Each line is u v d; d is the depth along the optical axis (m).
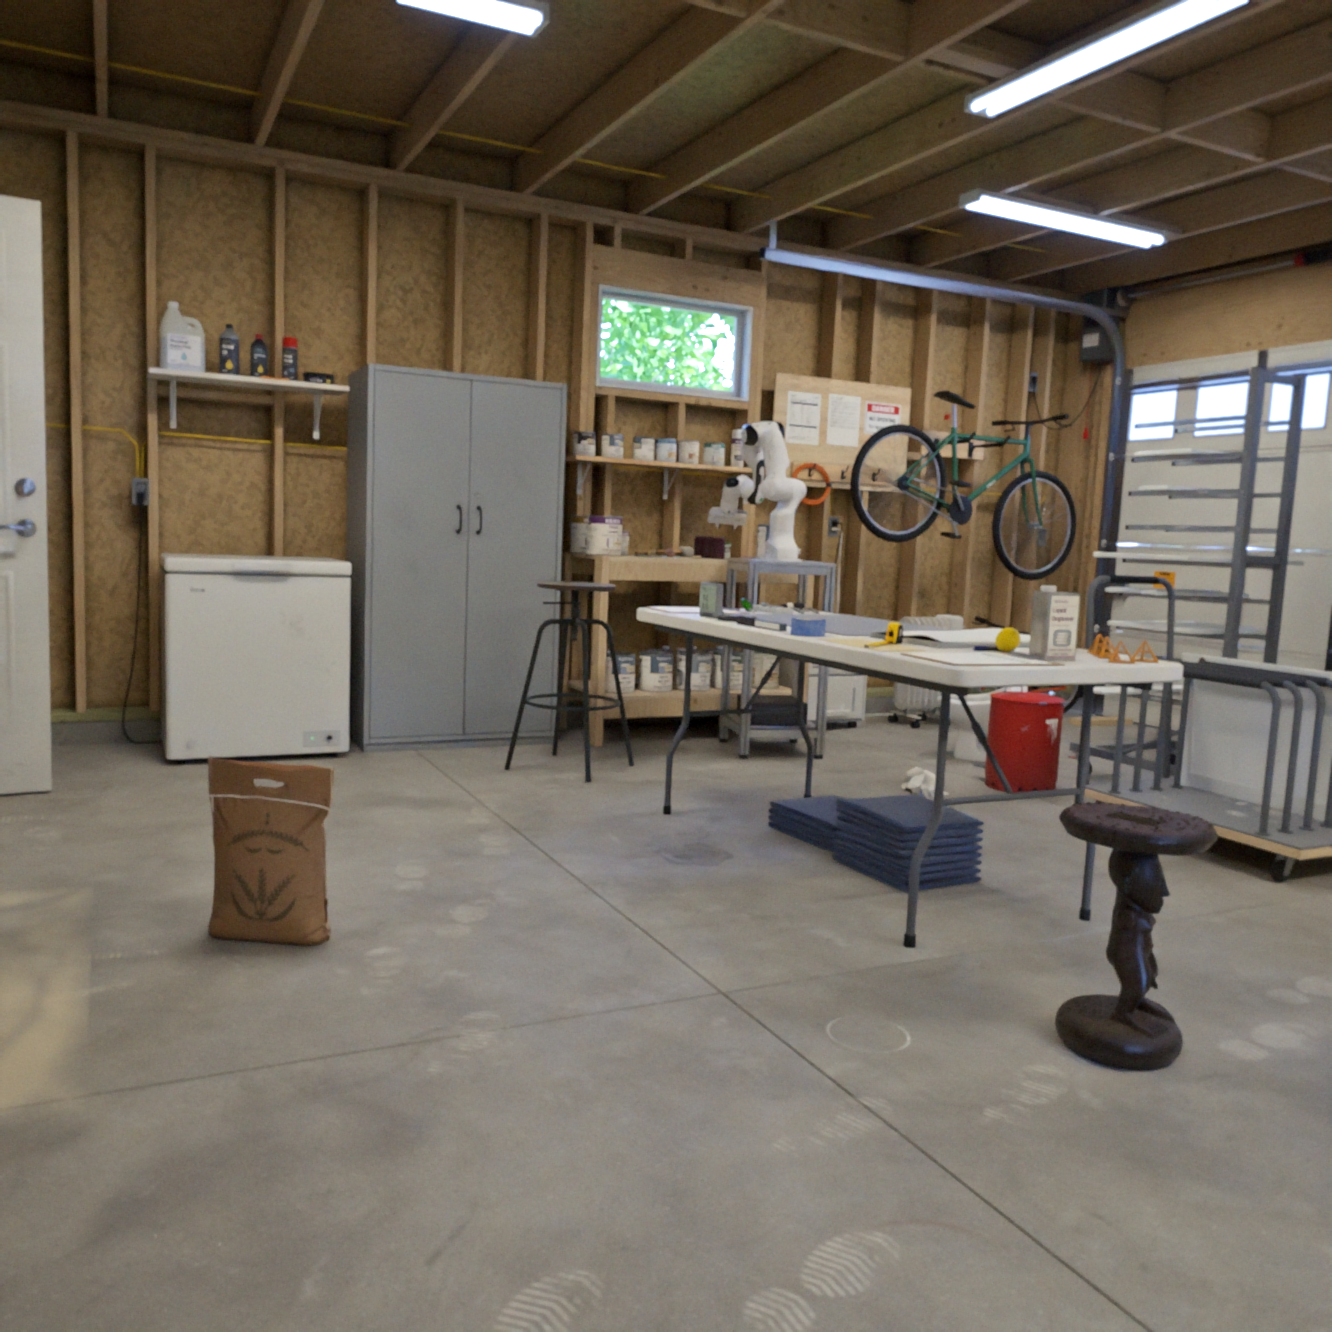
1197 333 6.408
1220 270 6.270
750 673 5.133
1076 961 2.806
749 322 6.051
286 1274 1.517
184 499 5.058
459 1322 1.440
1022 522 7.205
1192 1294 1.558
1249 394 4.518
